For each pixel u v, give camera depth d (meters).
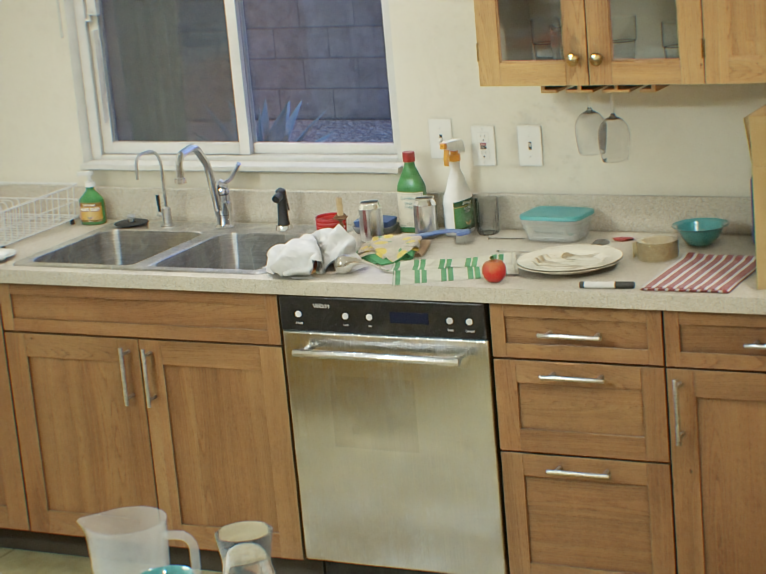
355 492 5.624
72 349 5.938
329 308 5.505
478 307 5.305
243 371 5.703
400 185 5.913
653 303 5.064
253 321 5.646
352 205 6.091
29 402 6.059
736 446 5.106
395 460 5.541
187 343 5.753
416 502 5.546
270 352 5.637
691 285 5.076
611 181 5.728
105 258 6.328
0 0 6.488
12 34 6.501
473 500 5.465
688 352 5.091
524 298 5.218
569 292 5.158
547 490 5.374
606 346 5.193
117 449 5.969
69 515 6.102
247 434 5.752
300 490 5.703
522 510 5.414
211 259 6.095
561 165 5.783
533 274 5.350
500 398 5.357
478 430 5.403
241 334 5.665
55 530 6.141
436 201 5.964
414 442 5.500
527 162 5.820
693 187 5.626
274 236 6.075
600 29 5.280
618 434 5.241
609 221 5.740
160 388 5.834
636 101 5.635
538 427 5.338
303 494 5.702
